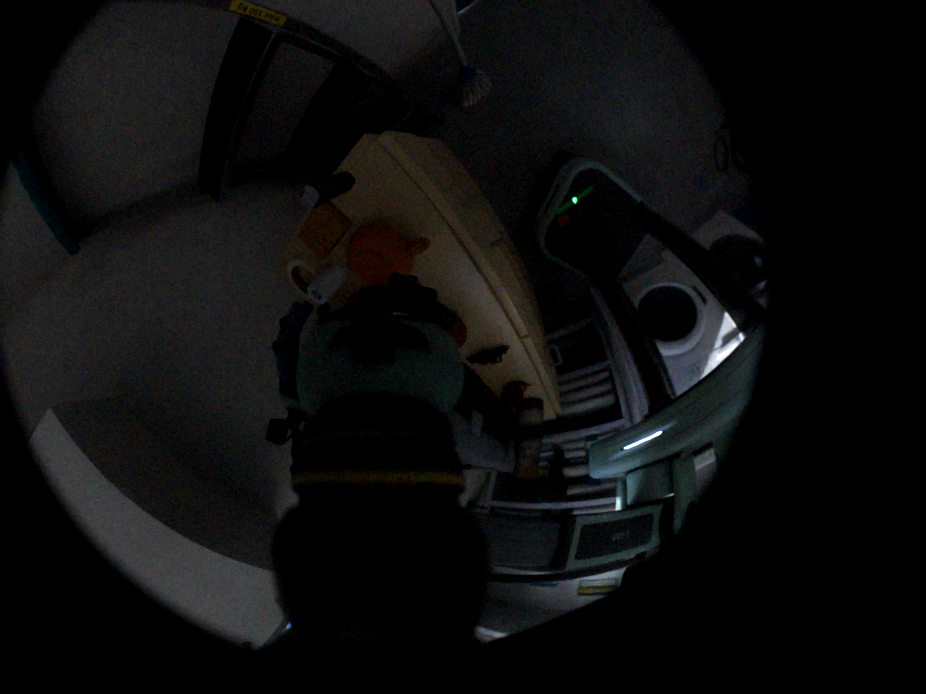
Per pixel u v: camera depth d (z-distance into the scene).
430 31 0.443
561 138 0.619
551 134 0.634
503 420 0.421
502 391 0.399
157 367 0.240
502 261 0.387
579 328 0.970
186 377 0.276
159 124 0.192
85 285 0.157
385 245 0.260
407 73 0.685
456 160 0.864
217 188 0.342
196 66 0.162
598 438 0.456
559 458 0.669
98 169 0.123
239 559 0.067
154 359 0.241
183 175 0.349
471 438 0.320
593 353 0.814
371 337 0.070
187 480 0.147
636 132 0.367
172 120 0.212
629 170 0.489
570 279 0.961
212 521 0.103
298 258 0.419
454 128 0.827
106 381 0.146
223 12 0.104
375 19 0.304
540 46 0.402
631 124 0.365
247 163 0.438
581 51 0.310
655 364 0.239
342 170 0.287
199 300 0.355
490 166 0.863
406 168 0.264
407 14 0.322
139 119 0.146
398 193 0.276
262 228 0.535
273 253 0.532
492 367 0.401
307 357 0.091
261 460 0.295
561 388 0.809
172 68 0.128
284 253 0.458
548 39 0.359
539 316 0.769
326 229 0.333
